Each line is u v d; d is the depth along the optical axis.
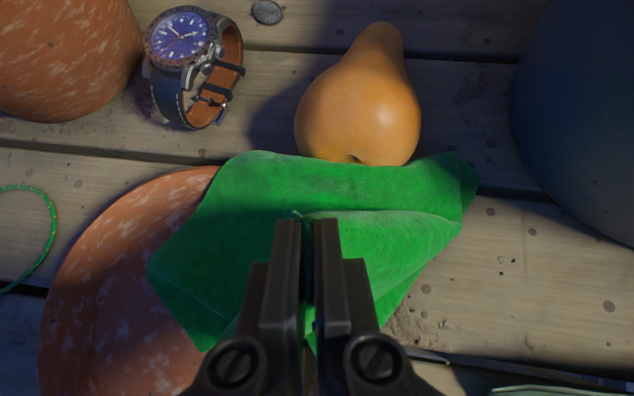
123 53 0.220
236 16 0.248
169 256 0.172
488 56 0.220
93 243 0.177
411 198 0.164
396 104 0.140
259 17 0.243
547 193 0.190
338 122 0.142
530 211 0.184
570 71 0.132
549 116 0.153
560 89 0.141
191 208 0.195
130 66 0.231
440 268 0.179
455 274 0.178
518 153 0.195
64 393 0.156
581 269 0.173
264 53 0.235
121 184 0.213
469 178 0.189
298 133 0.161
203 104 0.219
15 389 0.180
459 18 0.229
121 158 0.238
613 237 0.169
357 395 0.051
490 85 0.211
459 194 0.174
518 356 0.163
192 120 0.210
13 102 0.195
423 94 0.213
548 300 0.170
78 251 0.173
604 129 0.126
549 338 0.164
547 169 0.170
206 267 0.169
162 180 0.180
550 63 0.145
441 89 0.213
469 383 0.162
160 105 0.184
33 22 0.160
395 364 0.058
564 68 0.136
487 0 0.232
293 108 0.219
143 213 0.187
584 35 0.121
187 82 0.171
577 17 0.124
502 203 0.187
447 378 0.163
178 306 0.176
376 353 0.059
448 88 0.213
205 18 0.175
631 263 0.172
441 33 0.226
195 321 0.173
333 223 0.089
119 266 0.188
